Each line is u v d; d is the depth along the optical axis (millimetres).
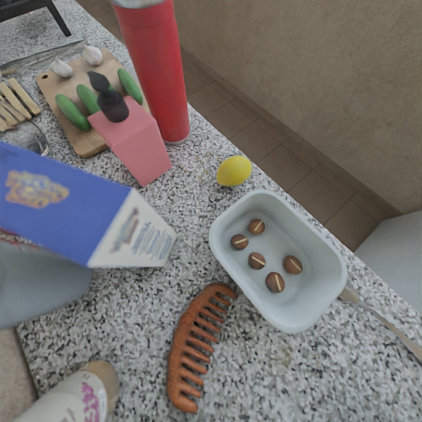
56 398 170
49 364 247
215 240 265
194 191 343
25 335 261
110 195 122
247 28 1183
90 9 2308
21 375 244
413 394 228
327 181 1302
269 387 233
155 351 250
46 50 501
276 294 271
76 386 188
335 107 1055
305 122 1265
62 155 382
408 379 234
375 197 1193
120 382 238
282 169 1346
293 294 267
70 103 378
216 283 270
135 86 394
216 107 1603
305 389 232
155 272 289
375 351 245
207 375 239
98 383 205
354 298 263
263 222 300
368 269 285
